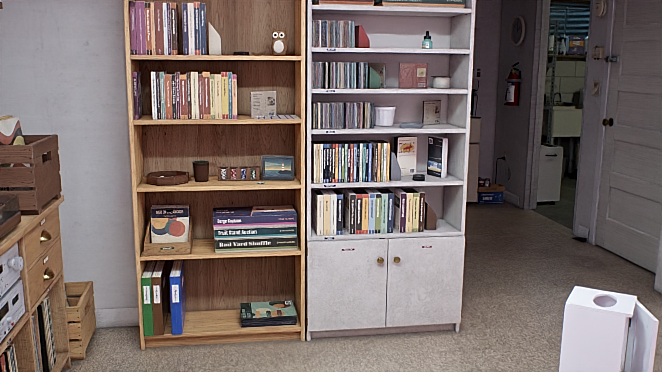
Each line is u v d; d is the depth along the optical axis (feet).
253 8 10.340
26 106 10.175
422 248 10.518
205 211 10.850
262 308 10.891
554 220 18.877
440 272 10.649
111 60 10.242
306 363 9.792
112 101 10.364
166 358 9.904
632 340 6.448
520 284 13.371
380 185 10.268
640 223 14.538
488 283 13.422
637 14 14.452
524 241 16.619
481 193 20.934
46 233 8.297
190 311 11.144
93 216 10.667
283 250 10.307
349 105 10.031
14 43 9.969
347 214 10.529
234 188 9.918
